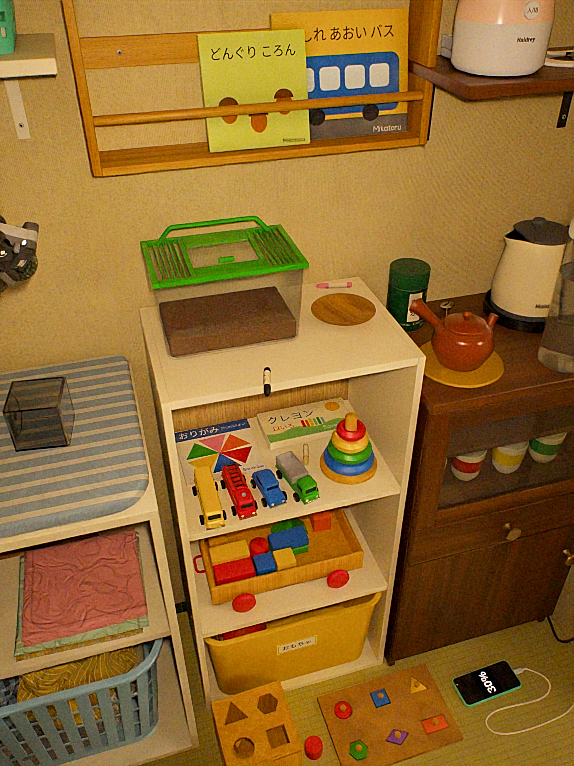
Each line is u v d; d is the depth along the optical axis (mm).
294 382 1005
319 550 1427
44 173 1024
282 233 1087
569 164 1293
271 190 1147
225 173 1106
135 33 952
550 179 1300
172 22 958
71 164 1028
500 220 1321
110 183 1061
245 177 1120
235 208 1146
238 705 1363
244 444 1307
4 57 778
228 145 1012
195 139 1061
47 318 1161
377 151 1162
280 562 1352
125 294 1178
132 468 962
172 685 1474
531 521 1357
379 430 1277
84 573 1213
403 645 1494
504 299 1257
